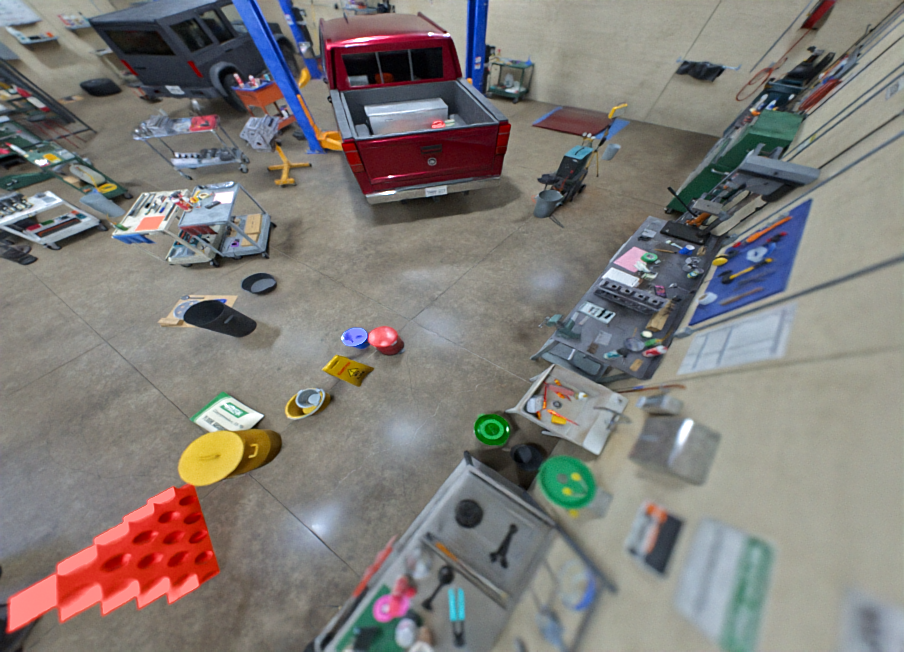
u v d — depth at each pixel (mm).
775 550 730
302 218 4401
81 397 2812
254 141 4131
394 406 2724
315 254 3938
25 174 4992
